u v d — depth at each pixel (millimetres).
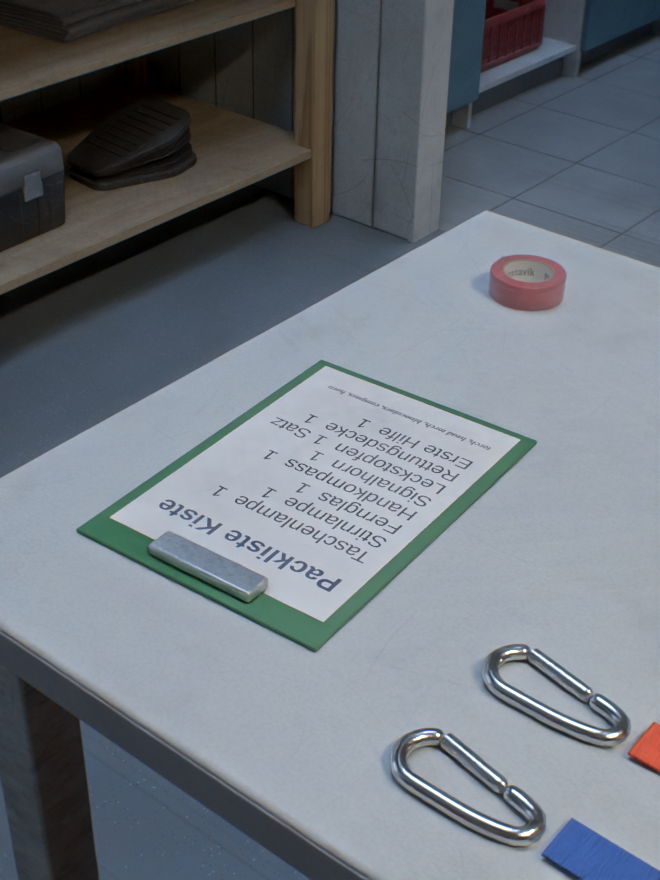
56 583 711
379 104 2948
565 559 737
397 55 2860
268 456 808
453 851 570
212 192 2802
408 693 648
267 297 2823
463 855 568
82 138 3041
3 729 810
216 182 2846
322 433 830
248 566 721
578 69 4039
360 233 3094
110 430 834
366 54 2912
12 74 2412
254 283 2875
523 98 3883
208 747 617
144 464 804
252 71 3151
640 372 907
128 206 2734
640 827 583
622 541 751
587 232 3128
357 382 881
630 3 4102
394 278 1015
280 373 895
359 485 785
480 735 626
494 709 641
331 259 2979
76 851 876
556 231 3129
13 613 690
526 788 600
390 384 887
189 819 1666
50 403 2460
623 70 4118
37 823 839
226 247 3018
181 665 661
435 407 858
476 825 575
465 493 781
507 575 725
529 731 629
